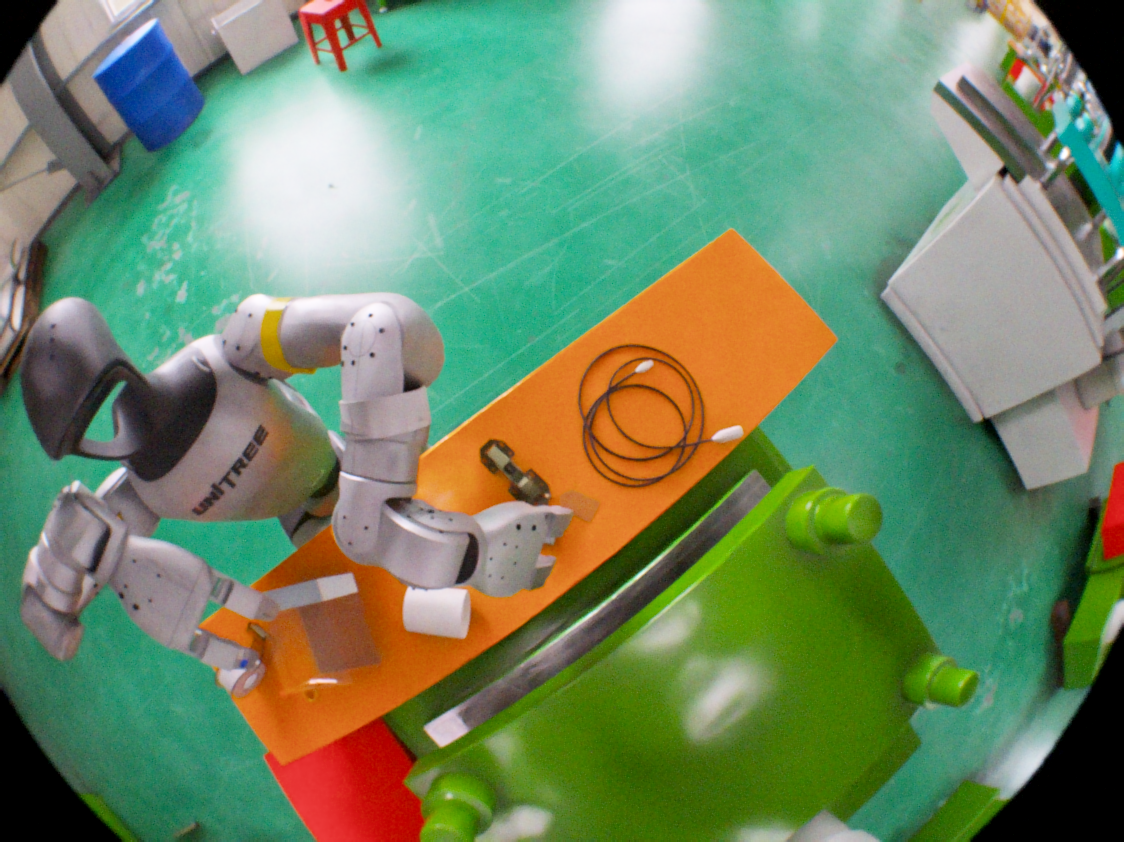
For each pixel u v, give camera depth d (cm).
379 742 54.6
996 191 90.7
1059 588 116.2
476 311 165.1
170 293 172.6
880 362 158.0
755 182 185.1
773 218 178.7
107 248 186.4
